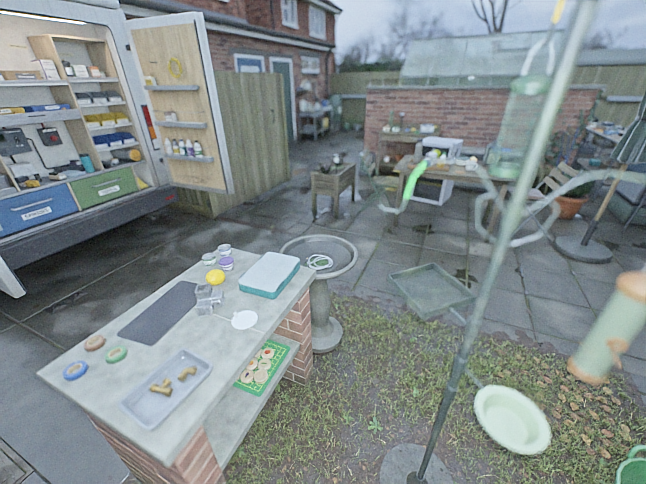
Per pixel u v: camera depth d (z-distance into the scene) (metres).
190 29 2.330
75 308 2.350
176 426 0.781
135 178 3.150
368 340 2.000
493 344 1.968
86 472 1.361
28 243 2.304
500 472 1.319
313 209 3.876
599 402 1.617
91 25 2.792
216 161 2.872
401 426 1.521
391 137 4.829
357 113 10.087
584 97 4.012
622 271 2.685
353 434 1.490
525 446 0.671
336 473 1.331
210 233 3.471
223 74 3.367
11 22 2.314
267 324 1.102
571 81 7.464
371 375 1.761
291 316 1.460
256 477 1.327
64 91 2.530
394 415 1.571
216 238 3.359
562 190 0.560
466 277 2.646
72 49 2.696
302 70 8.187
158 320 1.122
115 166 2.963
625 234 3.304
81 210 2.739
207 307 1.177
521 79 0.693
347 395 1.674
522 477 1.320
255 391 1.307
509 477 1.313
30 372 1.836
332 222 3.688
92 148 2.748
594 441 1.432
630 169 3.567
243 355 0.979
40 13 2.162
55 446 1.460
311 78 8.682
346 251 1.795
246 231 3.503
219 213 3.817
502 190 2.882
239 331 1.073
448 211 3.937
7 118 2.168
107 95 2.951
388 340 2.020
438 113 4.841
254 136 4.047
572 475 1.318
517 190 0.588
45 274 2.775
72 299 2.444
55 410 1.621
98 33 2.837
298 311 1.420
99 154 3.073
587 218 3.685
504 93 4.356
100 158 3.089
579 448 1.403
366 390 1.699
